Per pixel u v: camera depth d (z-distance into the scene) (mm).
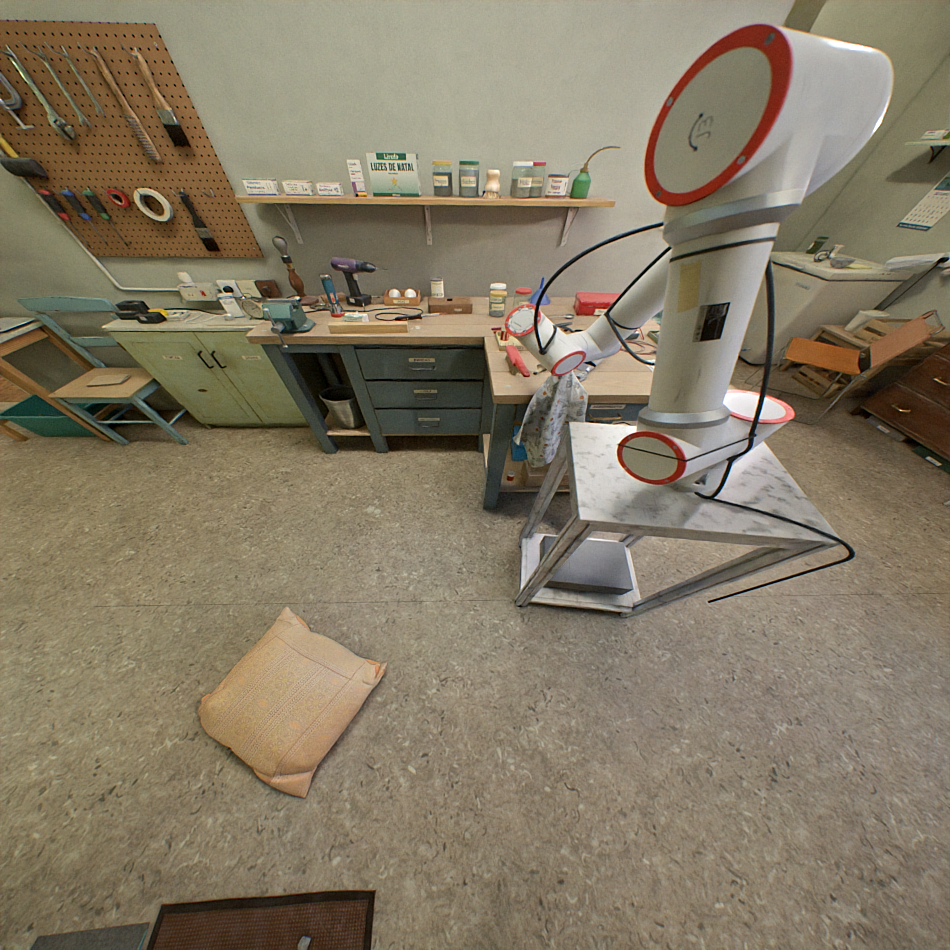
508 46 1014
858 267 2298
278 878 828
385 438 1954
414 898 808
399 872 837
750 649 1228
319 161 1231
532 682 1143
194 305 1691
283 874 832
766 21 984
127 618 1285
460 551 1519
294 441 2088
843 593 1391
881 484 1865
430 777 965
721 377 417
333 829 889
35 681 1129
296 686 1016
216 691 1026
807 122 267
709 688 1136
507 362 1141
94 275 1559
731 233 324
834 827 901
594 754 1007
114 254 1468
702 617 1312
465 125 1158
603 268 1573
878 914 798
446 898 808
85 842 867
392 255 1508
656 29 992
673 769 984
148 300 1665
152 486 1794
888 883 832
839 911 800
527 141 1195
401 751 1007
